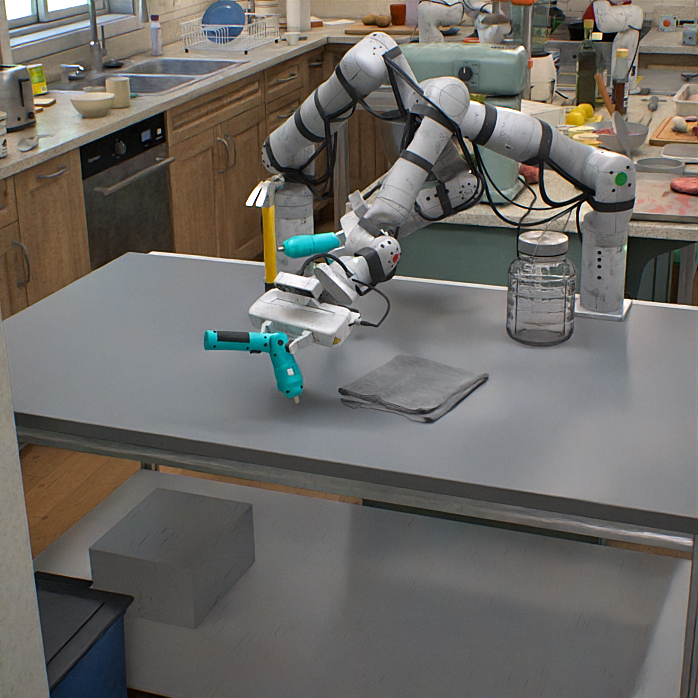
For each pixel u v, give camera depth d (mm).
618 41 4745
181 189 4839
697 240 2976
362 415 2296
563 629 2688
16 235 3817
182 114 4784
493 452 2148
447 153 2574
